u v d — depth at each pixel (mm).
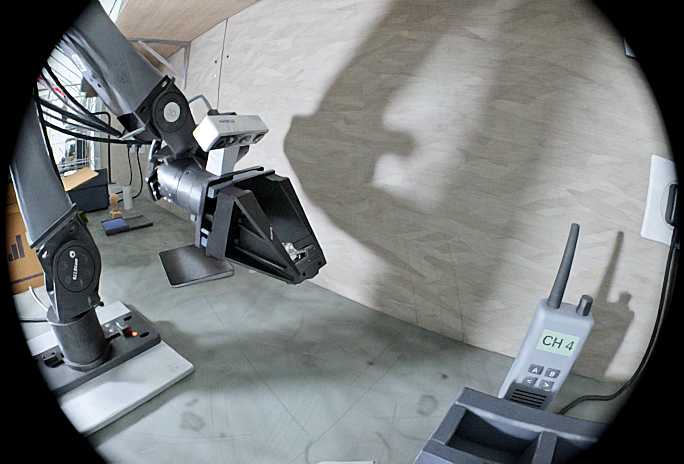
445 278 343
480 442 168
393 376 281
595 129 204
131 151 1094
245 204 256
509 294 295
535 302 275
